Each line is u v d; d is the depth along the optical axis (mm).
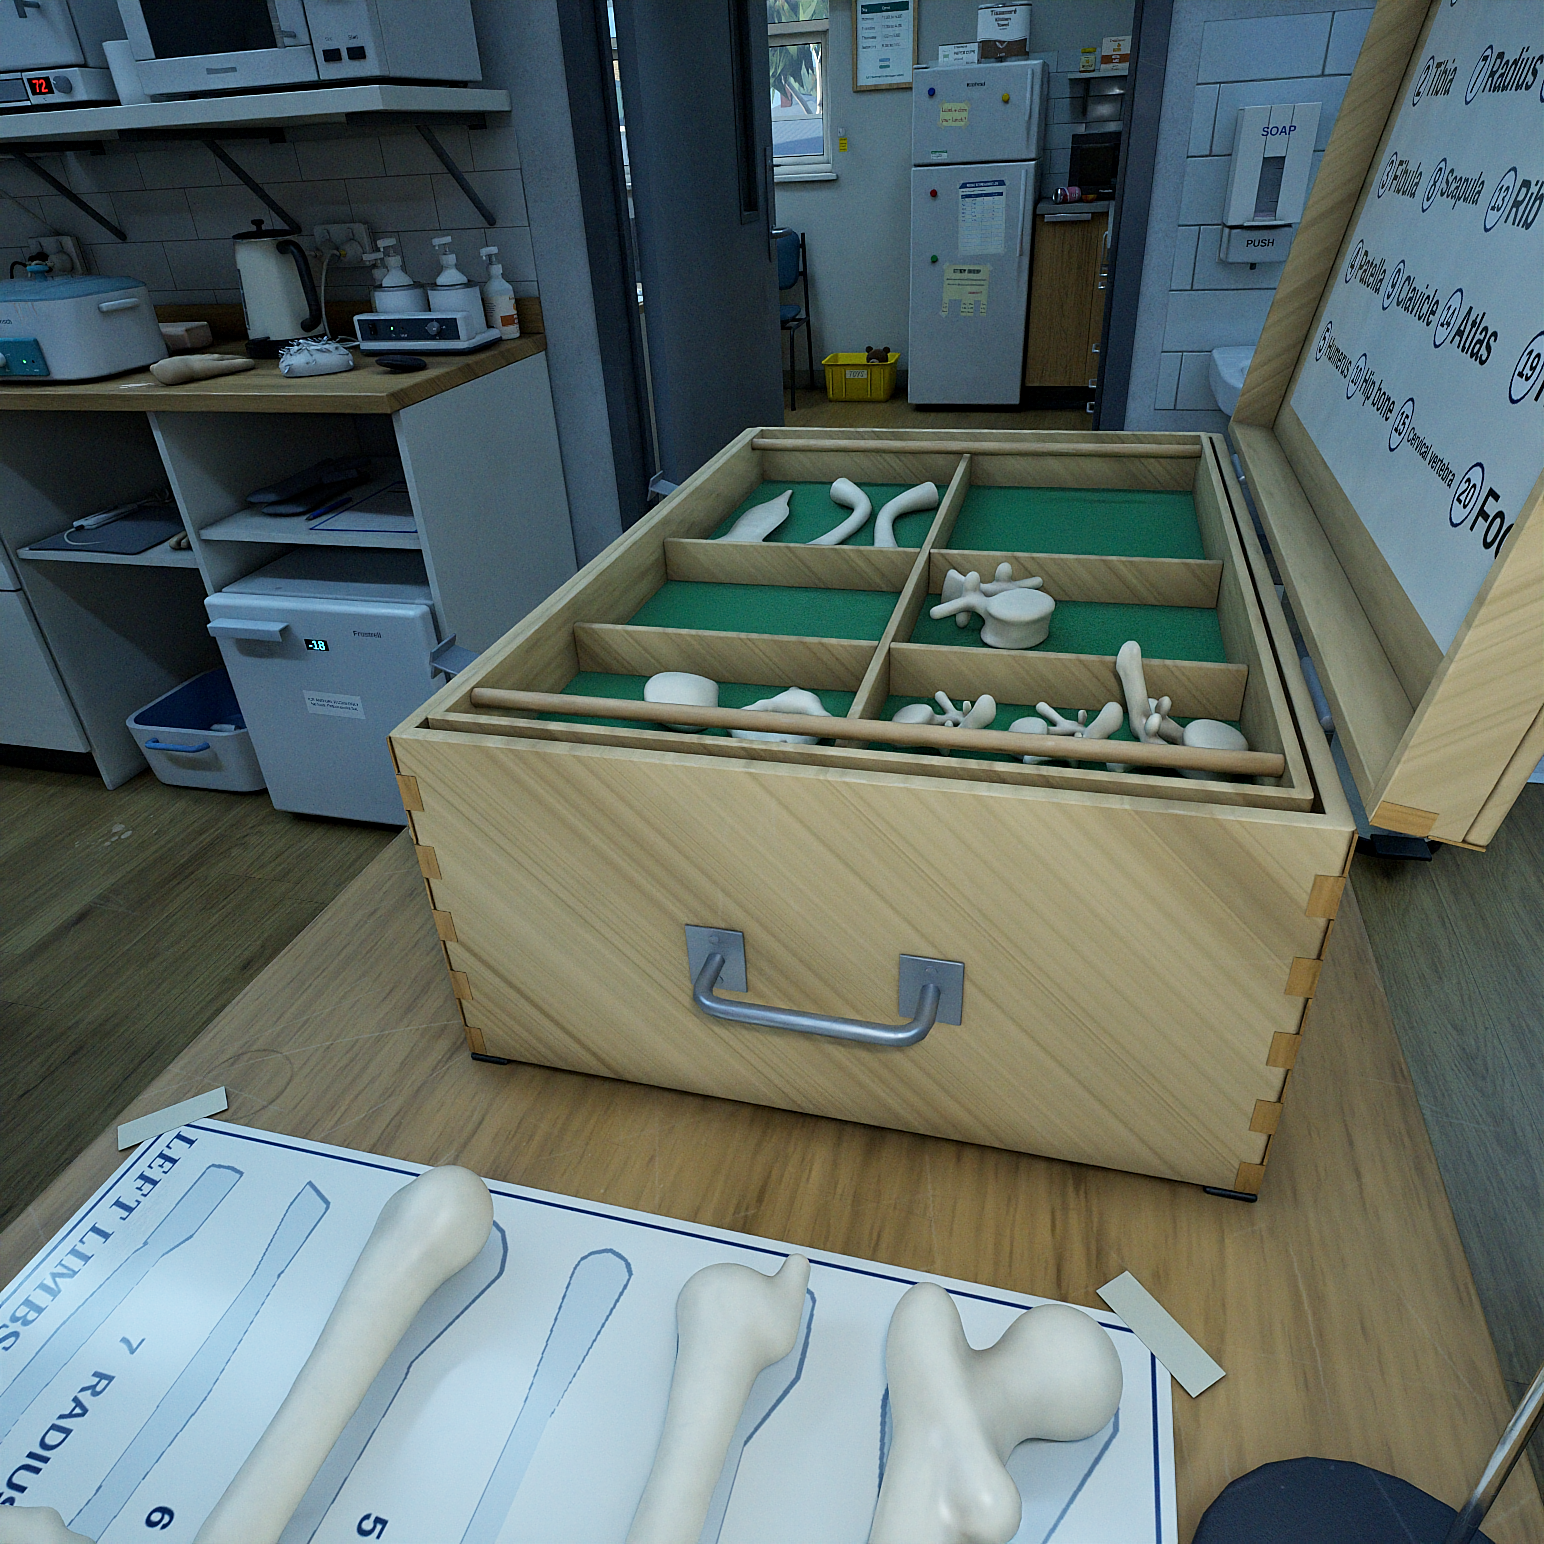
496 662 537
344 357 1942
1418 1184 490
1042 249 4870
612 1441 410
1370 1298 444
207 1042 611
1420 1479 385
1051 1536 375
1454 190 552
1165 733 505
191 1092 578
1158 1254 466
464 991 560
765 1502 389
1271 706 460
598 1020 544
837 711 569
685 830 465
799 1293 429
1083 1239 475
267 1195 517
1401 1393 411
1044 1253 470
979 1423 354
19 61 1847
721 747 454
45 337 1937
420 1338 450
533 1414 420
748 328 2881
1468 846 373
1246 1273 457
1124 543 769
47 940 2008
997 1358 385
